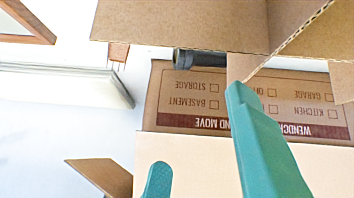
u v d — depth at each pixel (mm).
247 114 104
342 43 143
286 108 371
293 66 384
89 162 409
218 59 319
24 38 321
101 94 562
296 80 388
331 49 141
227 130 353
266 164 77
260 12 148
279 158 87
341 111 374
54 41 332
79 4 259
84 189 688
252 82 382
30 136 732
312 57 138
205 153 281
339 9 151
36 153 716
